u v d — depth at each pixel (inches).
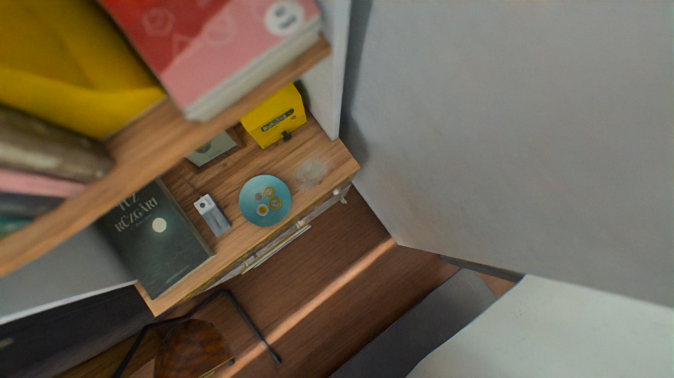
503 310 29.86
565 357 21.14
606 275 14.40
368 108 27.13
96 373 43.84
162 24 13.68
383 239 60.26
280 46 13.98
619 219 11.83
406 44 16.35
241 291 59.42
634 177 10.35
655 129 9.09
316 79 22.37
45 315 28.87
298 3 13.76
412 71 17.45
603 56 8.89
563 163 12.27
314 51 15.75
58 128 12.86
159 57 13.55
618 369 18.83
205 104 14.07
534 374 21.19
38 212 14.65
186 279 31.01
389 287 59.48
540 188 14.34
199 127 15.42
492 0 10.55
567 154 11.84
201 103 13.83
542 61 10.36
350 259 59.93
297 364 58.27
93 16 14.27
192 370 42.60
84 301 32.79
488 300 50.53
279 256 59.98
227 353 48.55
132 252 29.76
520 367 22.37
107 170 14.98
